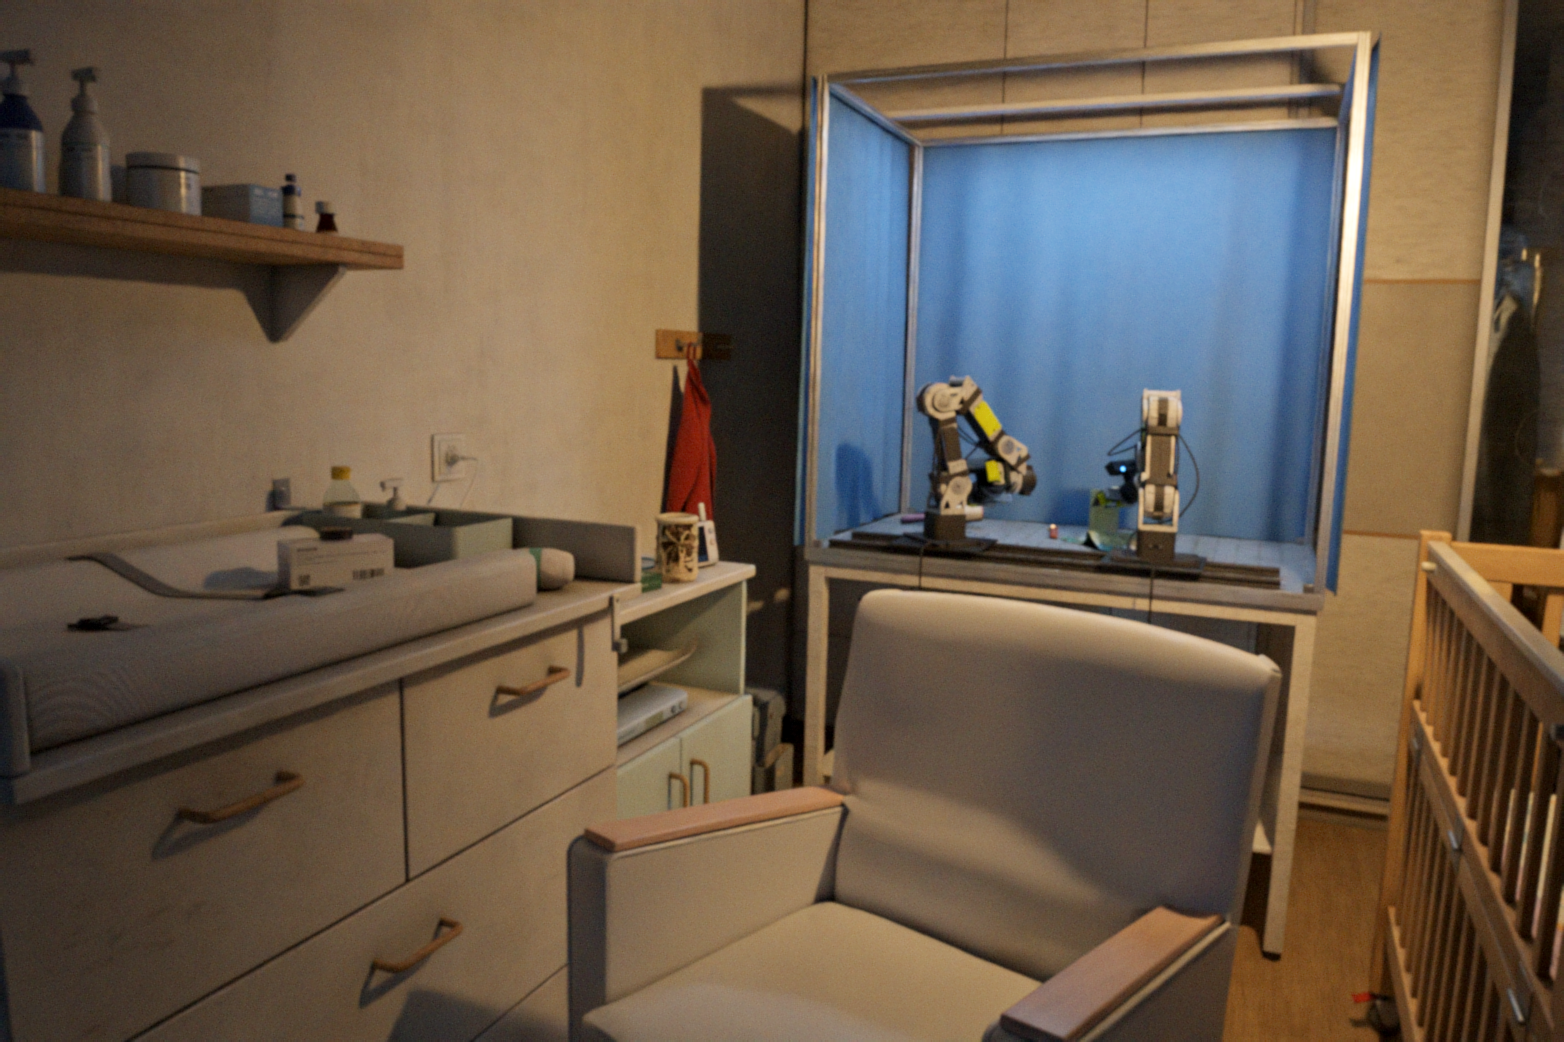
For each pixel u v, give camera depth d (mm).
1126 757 1354
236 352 1587
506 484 2186
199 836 993
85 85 1272
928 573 2467
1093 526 2845
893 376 3144
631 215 2525
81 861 889
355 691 1107
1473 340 2731
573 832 1564
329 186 1718
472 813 1354
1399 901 1877
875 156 2845
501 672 1386
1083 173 2949
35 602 1181
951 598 1595
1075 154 2955
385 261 1622
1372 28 2742
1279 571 2312
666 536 2005
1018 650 1503
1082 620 1480
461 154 1989
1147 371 2948
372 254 1598
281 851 1083
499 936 1422
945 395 2442
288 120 1635
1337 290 2845
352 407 1801
